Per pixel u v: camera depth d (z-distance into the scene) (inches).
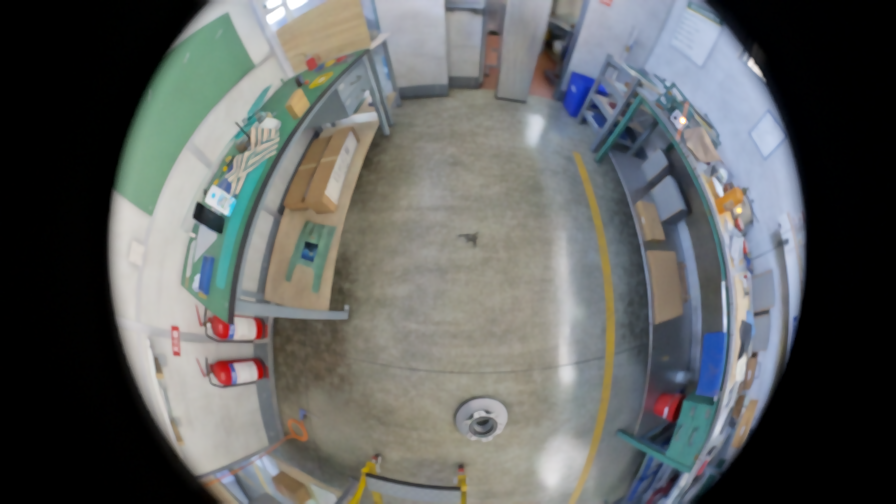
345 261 45.02
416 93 64.91
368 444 29.65
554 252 45.40
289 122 19.56
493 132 58.77
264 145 17.14
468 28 42.24
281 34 16.47
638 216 41.06
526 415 32.95
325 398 33.34
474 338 39.47
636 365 34.26
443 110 63.23
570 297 41.77
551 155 55.81
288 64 27.63
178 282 10.34
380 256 45.41
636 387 31.85
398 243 46.42
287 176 44.07
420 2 28.11
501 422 31.88
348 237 47.08
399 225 47.93
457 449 30.20
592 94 47.99
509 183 51.78
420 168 53.66
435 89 63.41
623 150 59.57
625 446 24.33
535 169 53.61
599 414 30.79
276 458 17.36
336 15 18.82
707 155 14.47
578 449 27.44
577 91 52.98
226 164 18.73
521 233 47.02
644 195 43.67
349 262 44.94
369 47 30.89
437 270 44.30
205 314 15.18
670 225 40.44
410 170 53.50
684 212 32.23
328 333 39.15
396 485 19.15
